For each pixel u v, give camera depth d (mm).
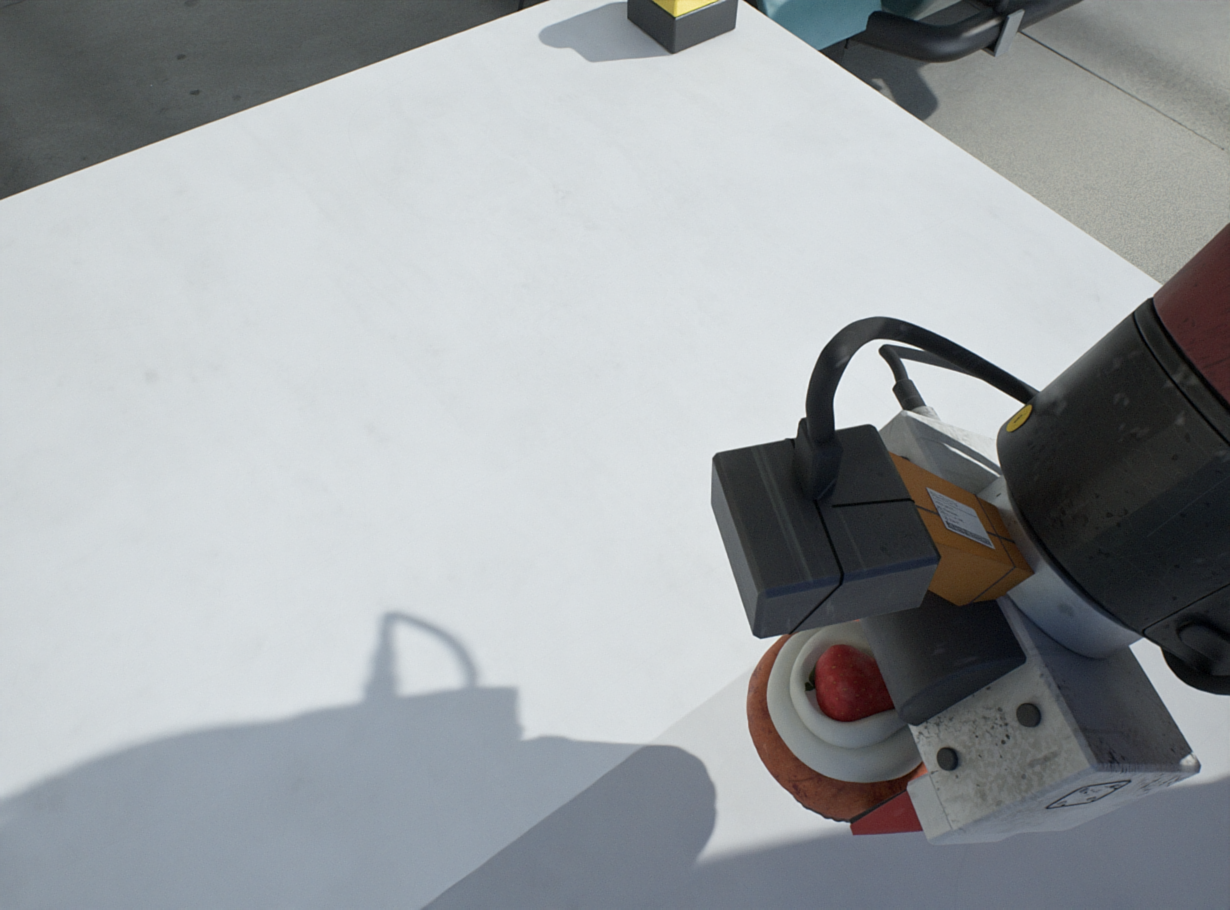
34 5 2075
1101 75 1907
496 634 433
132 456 494
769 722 309
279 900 367
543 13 758
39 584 449
